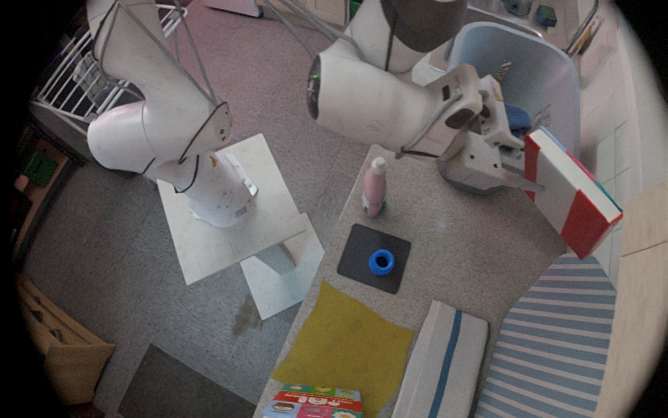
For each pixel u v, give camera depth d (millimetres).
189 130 456
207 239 774
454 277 726
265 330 1525
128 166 481
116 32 366
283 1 337
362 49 332
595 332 496
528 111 801
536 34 1042
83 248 1642
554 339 557
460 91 314
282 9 2114
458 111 314
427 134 343
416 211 782
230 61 2134
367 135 344
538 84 753
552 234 767
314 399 539
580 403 453
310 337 674
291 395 548
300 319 687
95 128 438
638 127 346
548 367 538
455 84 322
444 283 721
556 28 1053
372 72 319
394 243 748
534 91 771
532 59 725
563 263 622
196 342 1494
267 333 1520
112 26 355
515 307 672
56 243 1647
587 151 815
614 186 651
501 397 585
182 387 1411
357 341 673
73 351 1168
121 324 1508
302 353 662
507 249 752
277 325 1534
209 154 604
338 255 739
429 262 737
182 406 1380
